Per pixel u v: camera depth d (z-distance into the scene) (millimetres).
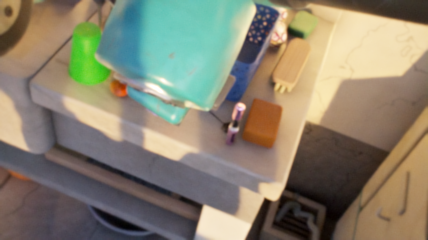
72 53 863
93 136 1021
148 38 254
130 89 378
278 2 265
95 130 1001
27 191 1638
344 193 1667
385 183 1251
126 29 258
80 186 1319
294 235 1665
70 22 1000
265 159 852
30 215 1583
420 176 1015
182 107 288
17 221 1562
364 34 1183
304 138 1536
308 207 1711
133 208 1303
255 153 857
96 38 837
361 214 1361
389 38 1166
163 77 255
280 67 965
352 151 1500
